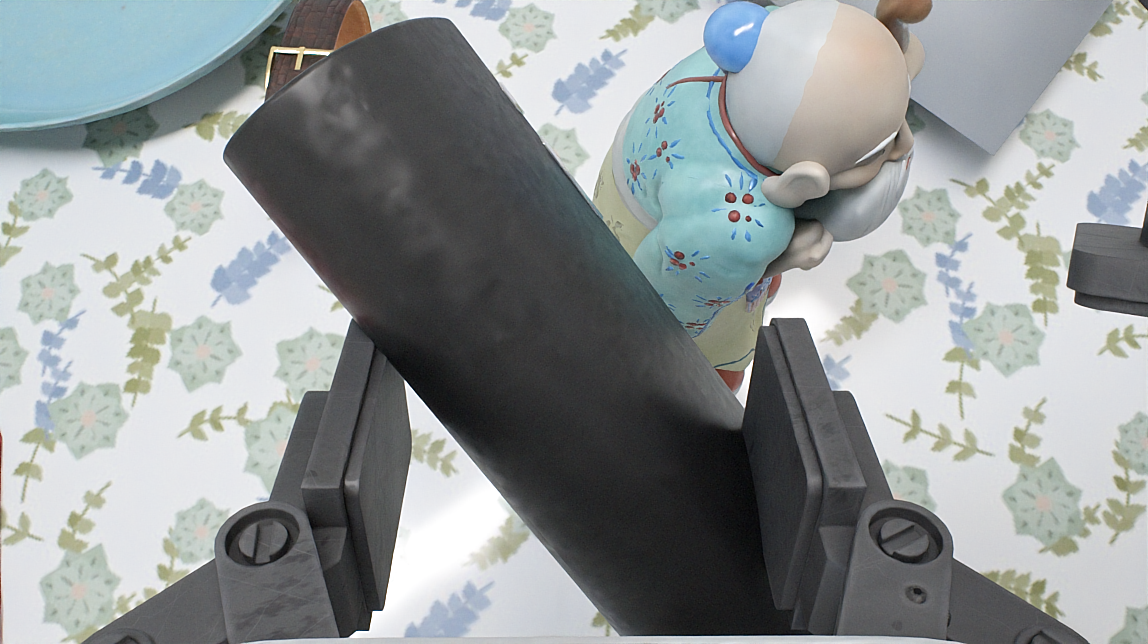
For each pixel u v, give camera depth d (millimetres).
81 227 341
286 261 336
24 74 354
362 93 127
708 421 153
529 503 141
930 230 337
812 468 123
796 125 171
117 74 353
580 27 364
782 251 198
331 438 125
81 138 352
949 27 307
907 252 335
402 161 128
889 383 321
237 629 103
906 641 88
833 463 122
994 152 314
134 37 357
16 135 353
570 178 167
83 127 354
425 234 129
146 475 314
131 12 360
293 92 124
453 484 312
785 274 333
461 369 133
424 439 316
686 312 231
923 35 311
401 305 131
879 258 334
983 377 321
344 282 134
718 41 174
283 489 128
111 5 361
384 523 139
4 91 352
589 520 139
